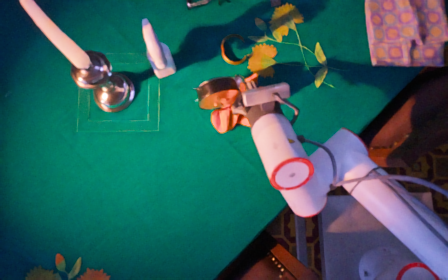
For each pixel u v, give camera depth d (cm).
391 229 68.4
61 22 106.1
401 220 66.1
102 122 102.2
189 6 102.4
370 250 115.3
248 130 102.2
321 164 72.6
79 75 83.0
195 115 102.7
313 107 103.2
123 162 100.8
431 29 105.7
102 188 99.8
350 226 117.7
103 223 98.5
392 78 104.3
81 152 101.1
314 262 170.1
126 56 104.9
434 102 92.9
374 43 104.9
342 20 106.8
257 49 105.4
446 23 105.4
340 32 106.3
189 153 101.2
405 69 104.6
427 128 88.4
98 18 106.3
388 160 91.8
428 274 95.4
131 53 105.0
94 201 99.3
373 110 102.5
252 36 106.0
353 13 107.1
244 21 106.6
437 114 89.4
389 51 105.2
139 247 97.7
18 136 101.5
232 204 99.5
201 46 105.4
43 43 105.2
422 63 104.0
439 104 90.9
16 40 105.2
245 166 100.9
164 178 100.3
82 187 99.8
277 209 99.3
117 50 105.1
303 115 102.9
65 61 104.5
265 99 72.3
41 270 96.8
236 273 114.7
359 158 71.8
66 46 69.5
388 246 117.0
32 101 102.9
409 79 103.7
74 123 102.1
